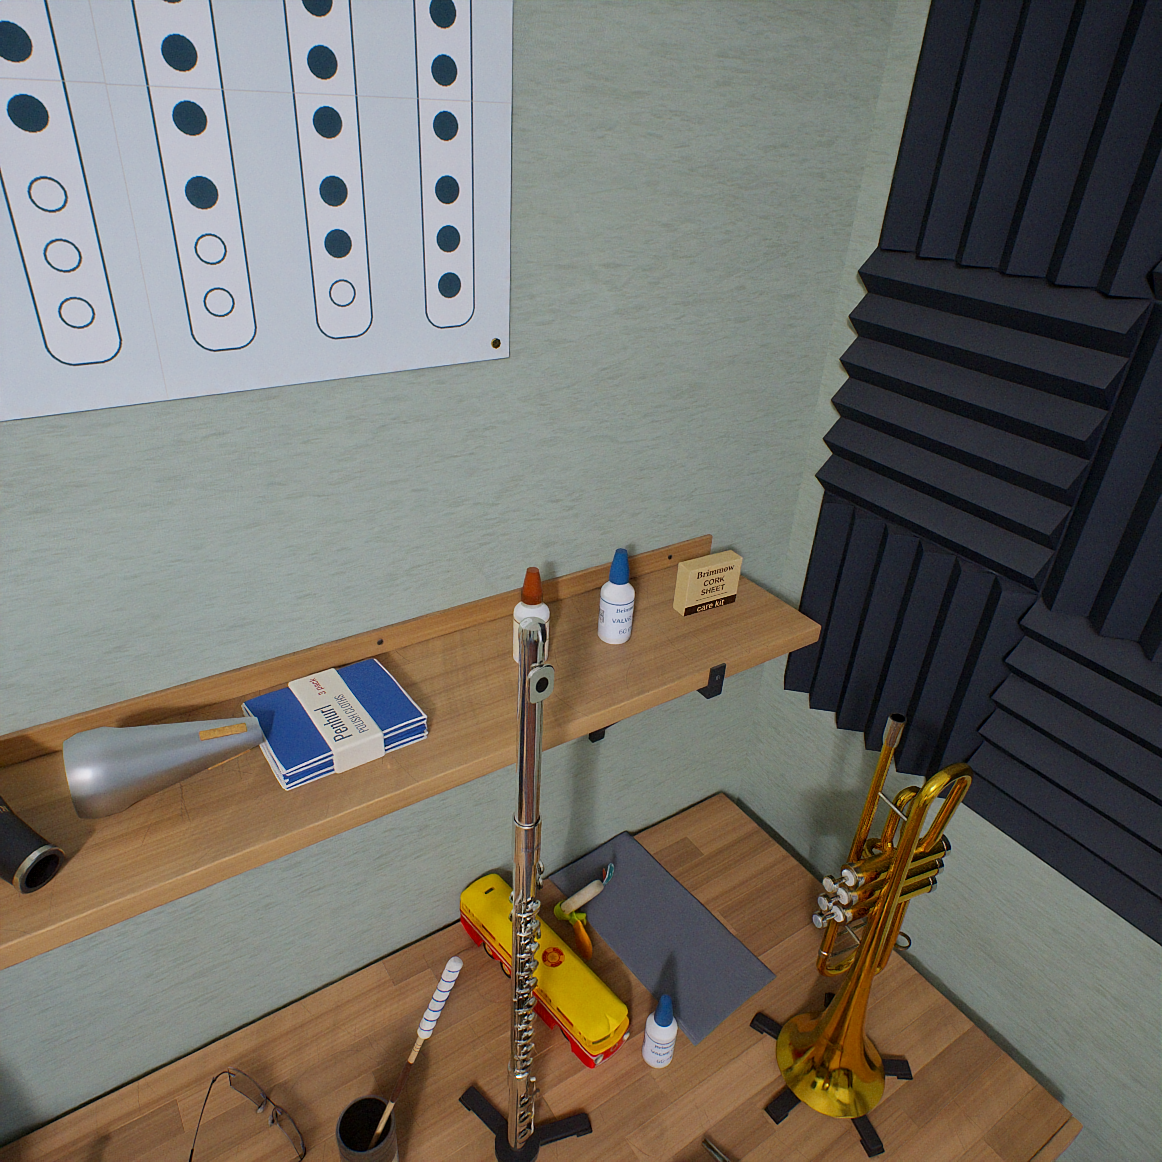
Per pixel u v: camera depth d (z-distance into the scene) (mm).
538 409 849
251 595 766
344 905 1018
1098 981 955
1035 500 861
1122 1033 946
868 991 894
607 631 895
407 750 744
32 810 662
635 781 1246
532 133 718
